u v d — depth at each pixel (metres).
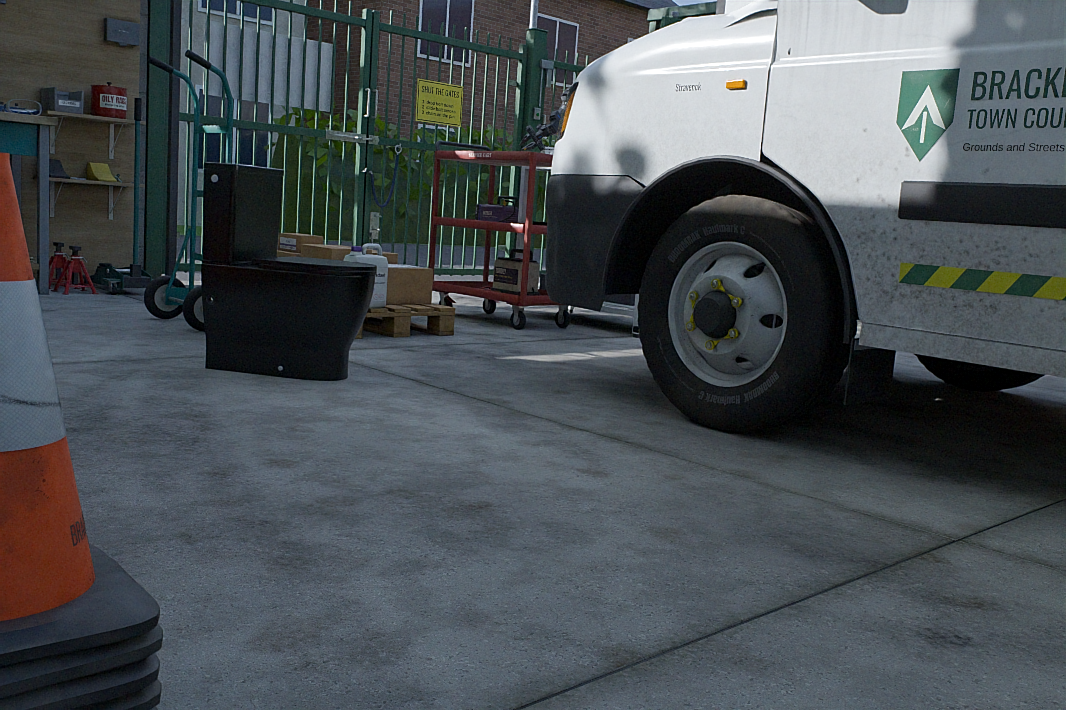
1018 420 3.536
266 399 2.949
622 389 3.573
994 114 2.263
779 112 2.676
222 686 1.230
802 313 2.717
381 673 1.294
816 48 2.597
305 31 6.553
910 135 2.410
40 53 5.419
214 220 3.256
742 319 2.841
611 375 3.871
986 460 2.841
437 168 5.491
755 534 1.997
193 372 3.292
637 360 4.335
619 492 2.230
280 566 1.639
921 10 2.386
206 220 3.263
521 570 1.701
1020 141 2.225
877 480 2.514
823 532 2.044
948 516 2.232
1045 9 2.183
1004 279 2.278
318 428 2.630
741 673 1.371
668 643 1.451
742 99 2.762
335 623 1.435
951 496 2.410
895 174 2.445
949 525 2.162
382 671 1.300
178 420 2.604
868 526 2.110
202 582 1.549
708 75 2.844
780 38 2.675
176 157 5.433
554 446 2.623
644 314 3.137
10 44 5.314
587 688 1.294
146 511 1.864
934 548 2.005
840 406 3.554
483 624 1.469
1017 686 1.394
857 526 2.104
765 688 1.331
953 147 2.336
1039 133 2.195
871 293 2.527
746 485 2.371
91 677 1.048
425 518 1.944
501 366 3.893
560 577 1.682
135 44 5.706
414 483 2.181
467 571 1.678
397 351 4.083
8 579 1.011
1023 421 3.523
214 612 1.442
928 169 2.384
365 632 1.413
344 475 2.203
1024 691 1.380
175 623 1.397
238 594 1.513
